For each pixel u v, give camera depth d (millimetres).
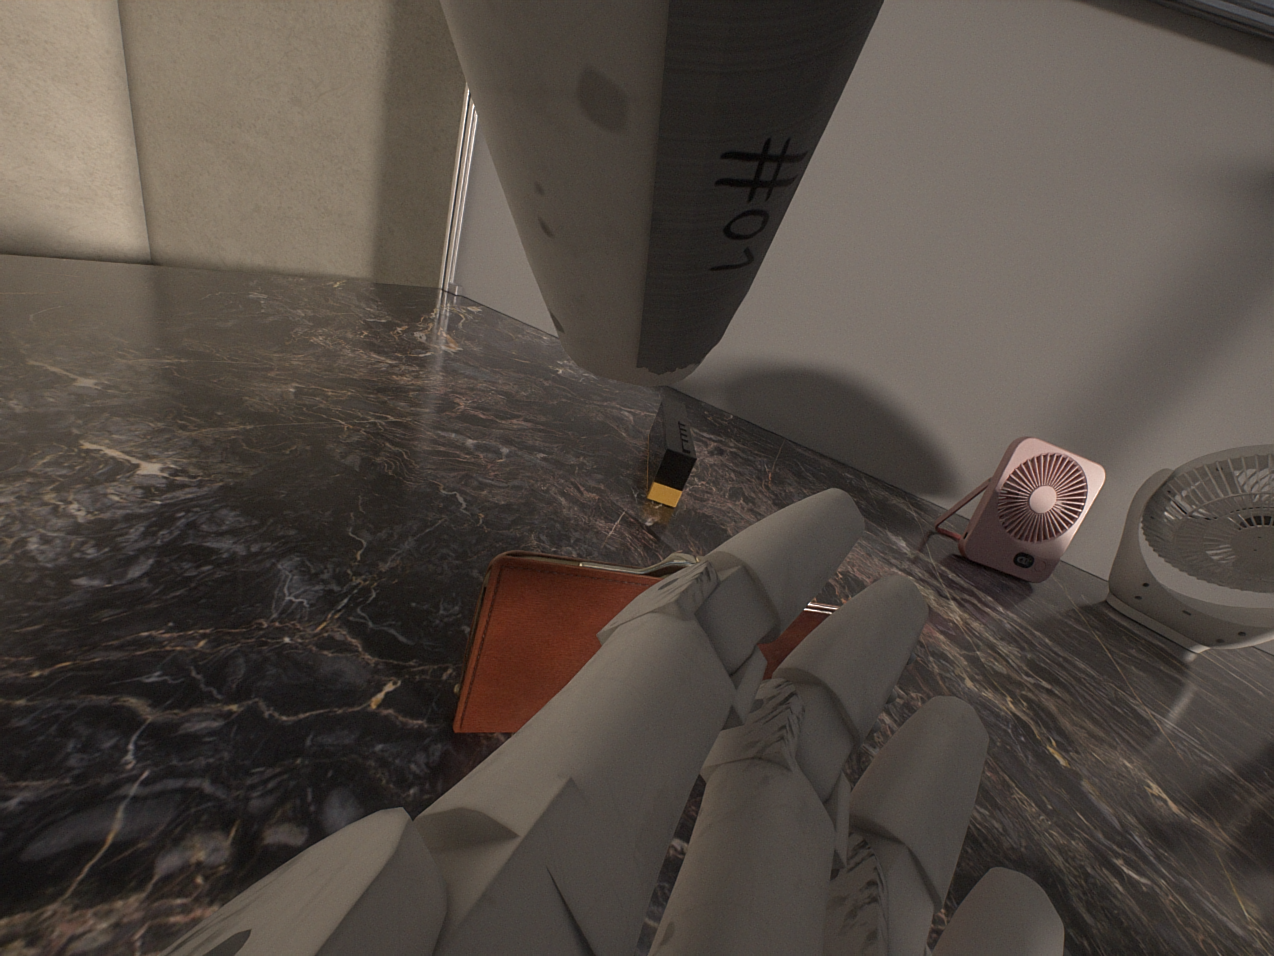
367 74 797
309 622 190
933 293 658
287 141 884
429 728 170
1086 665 426
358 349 460
